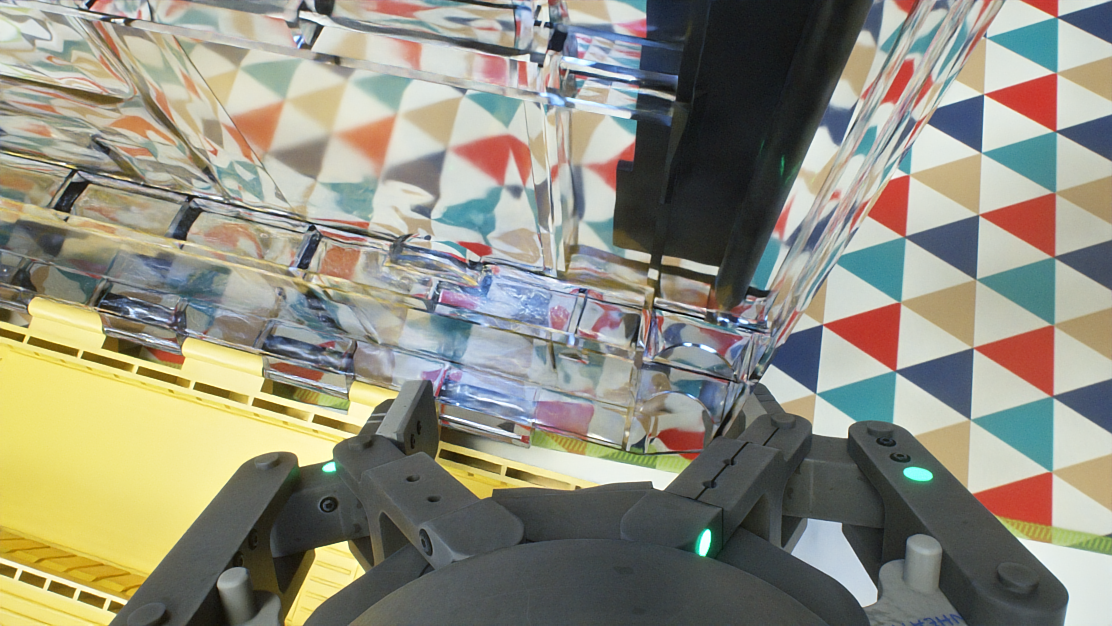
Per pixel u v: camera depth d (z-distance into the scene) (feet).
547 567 0.219
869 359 0.724
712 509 0.350
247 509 0.424
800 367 0.729
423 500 0.390
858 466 0.462
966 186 0.765
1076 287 0.724
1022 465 0.683
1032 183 0.758
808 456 0.477
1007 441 0.690
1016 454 0.686
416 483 0.409
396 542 0.436
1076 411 0.691
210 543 0.391
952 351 0.718
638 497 0.416
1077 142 0.766
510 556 0.228
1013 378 0.705
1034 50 0.801
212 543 0.391
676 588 0.212
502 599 0.208
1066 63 0.792
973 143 0.777
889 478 0.413
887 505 0.414
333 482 0.483
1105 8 0.806
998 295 0.729
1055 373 0.703
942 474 0.414
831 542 0.692
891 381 0.716
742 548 0.362
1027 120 0.778
